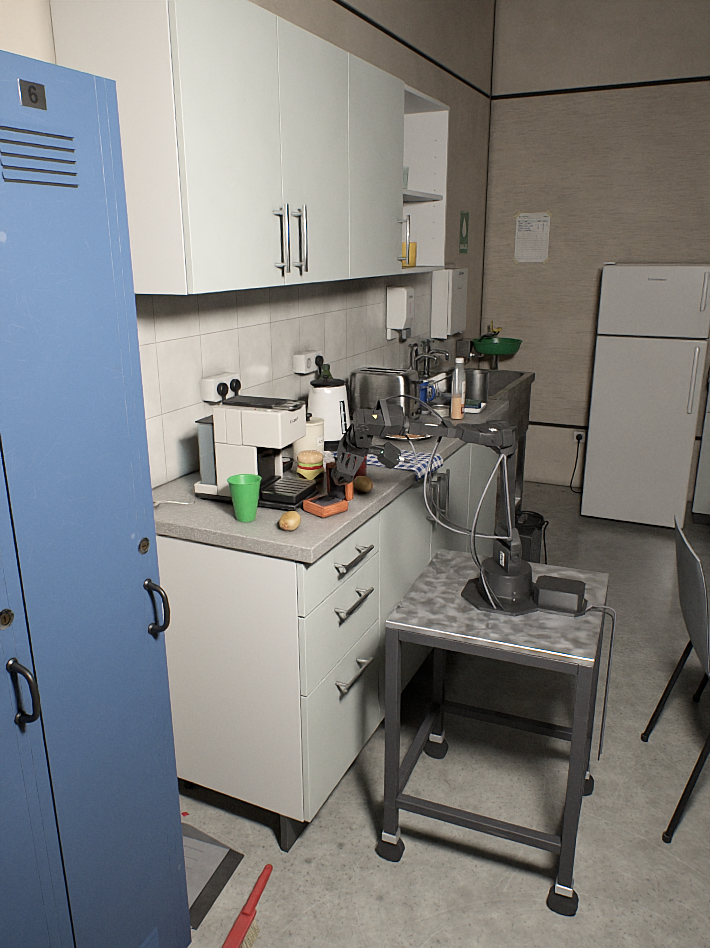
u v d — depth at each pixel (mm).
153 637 1385
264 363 2539
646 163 4264
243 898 1846
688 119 4120
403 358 3709
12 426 1042
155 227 1633
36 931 1203
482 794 2190
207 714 1974
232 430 1894
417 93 2691
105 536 1237
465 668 2842
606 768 2295
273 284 1929
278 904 1828
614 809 2128
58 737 1195
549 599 1787
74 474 1158
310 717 1844
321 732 1916
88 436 1175
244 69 1706
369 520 2037
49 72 1027
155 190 1608
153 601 1373
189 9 1514
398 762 1876
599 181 4394
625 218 4386
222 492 1959
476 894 1853
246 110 1731
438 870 1924
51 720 1177
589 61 4251
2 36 1508
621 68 4192
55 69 1035
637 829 2055
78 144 1087
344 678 2011
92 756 1273
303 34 1915
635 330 3934
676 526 2106
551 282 4662
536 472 5032
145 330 1982
